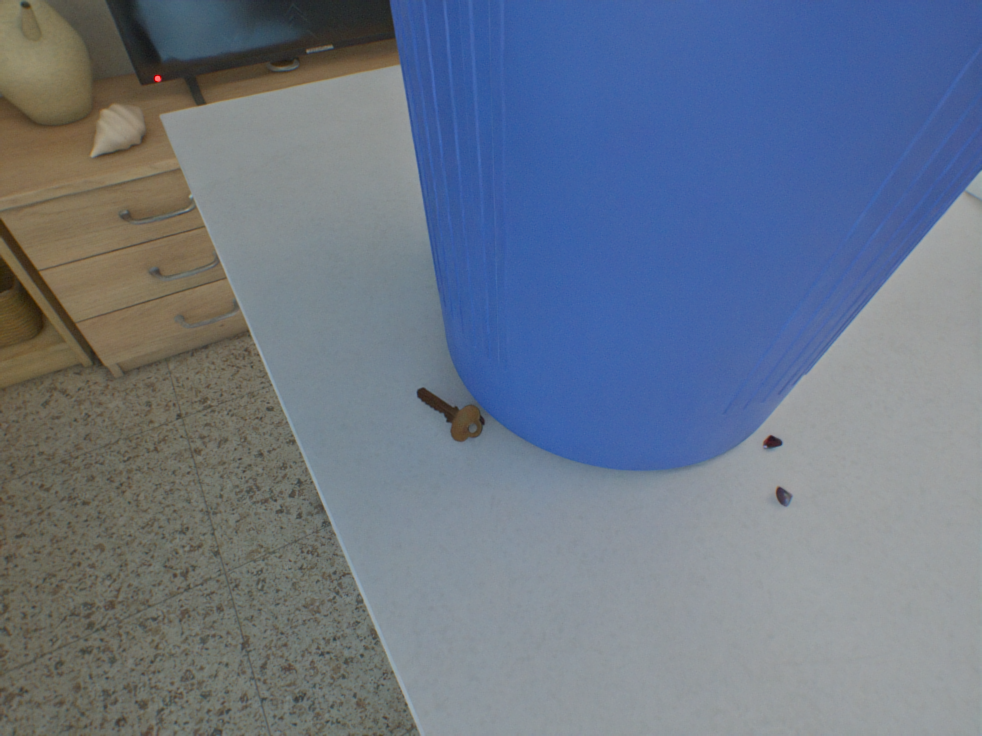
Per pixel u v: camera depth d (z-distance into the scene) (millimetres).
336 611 1107
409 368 433
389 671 1045
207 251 1310
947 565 350
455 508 364
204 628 1082
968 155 210
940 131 190
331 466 380
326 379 424
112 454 1304
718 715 297
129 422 1357
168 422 1361
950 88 176
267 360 434
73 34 1138
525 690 302
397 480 375
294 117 654
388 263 505
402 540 350
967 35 163
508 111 211
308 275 493
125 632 1073
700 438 343
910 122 184
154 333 1382
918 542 359
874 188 204
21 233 1108
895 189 208
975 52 167
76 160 1126
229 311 1440
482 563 343
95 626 1078
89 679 1024
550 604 329
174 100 1279
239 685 1025
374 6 1330
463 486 374
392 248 518
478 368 362
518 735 289
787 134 183
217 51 1242
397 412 408
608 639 318
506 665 309
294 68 1390
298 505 1240
